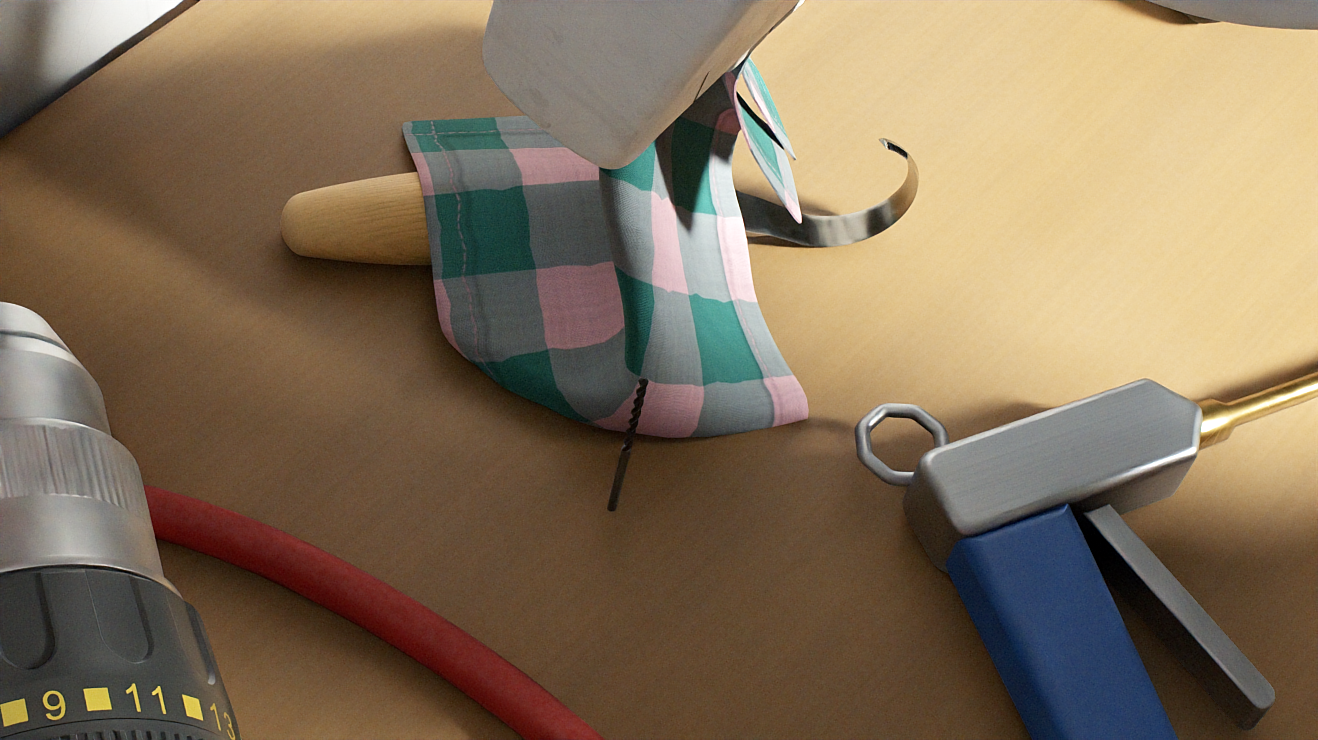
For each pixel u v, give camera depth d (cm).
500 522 61.2
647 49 45.9
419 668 58.6
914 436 63.5
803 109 69.9
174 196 66.6
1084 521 60.4
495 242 64.0
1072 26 72.6
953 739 58.4
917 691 59.1
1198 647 58.4
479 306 63.4
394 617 58.1
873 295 66.1
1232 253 67.8
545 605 59.8
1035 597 58.3
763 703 58.6
